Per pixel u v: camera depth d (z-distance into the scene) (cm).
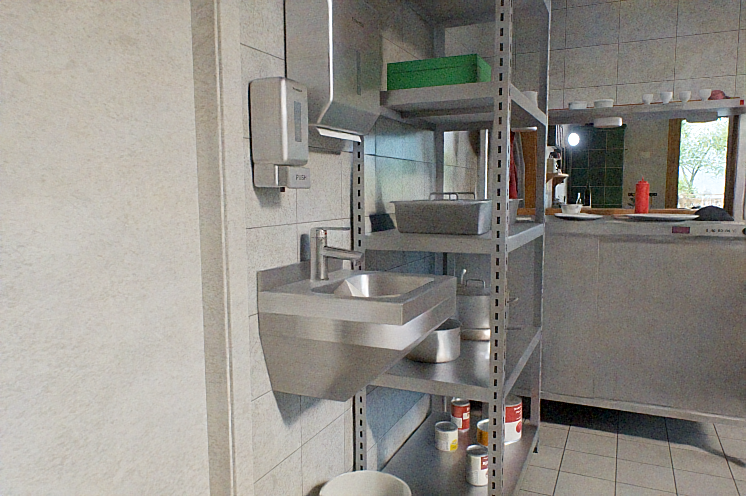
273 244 134.4
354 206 169.5
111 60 95.4
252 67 124.4
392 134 199.1
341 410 170.8
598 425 257.2
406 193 213.9
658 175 813.6
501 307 153.7
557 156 540.1
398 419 215.4
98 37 93.0
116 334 98.6
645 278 225.1
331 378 126.4
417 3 211.1
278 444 139.8
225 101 114.3
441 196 240.3
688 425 256.6
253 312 128.2
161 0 105.0
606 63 278.6
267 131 121.5
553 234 235.6
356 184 168.5
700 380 220.5
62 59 87.3
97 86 93.1
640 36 271.2
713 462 221.8
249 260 126.1
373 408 193.0
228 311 118.6
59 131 87.3
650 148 814.5
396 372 172.1
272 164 122.9
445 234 170.6
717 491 200.6
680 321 221.4
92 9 91.8
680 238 216.1
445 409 273.3
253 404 129.5
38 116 84.1
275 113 120.2
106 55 94.5
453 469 197.3
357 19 141.3
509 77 148.0
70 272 89.9
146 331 104.7
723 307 214.7
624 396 232.9
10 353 81.6
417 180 224.5
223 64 113.3
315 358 126.0
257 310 129.5
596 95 281.9
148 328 105.1
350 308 119.0
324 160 155.3
